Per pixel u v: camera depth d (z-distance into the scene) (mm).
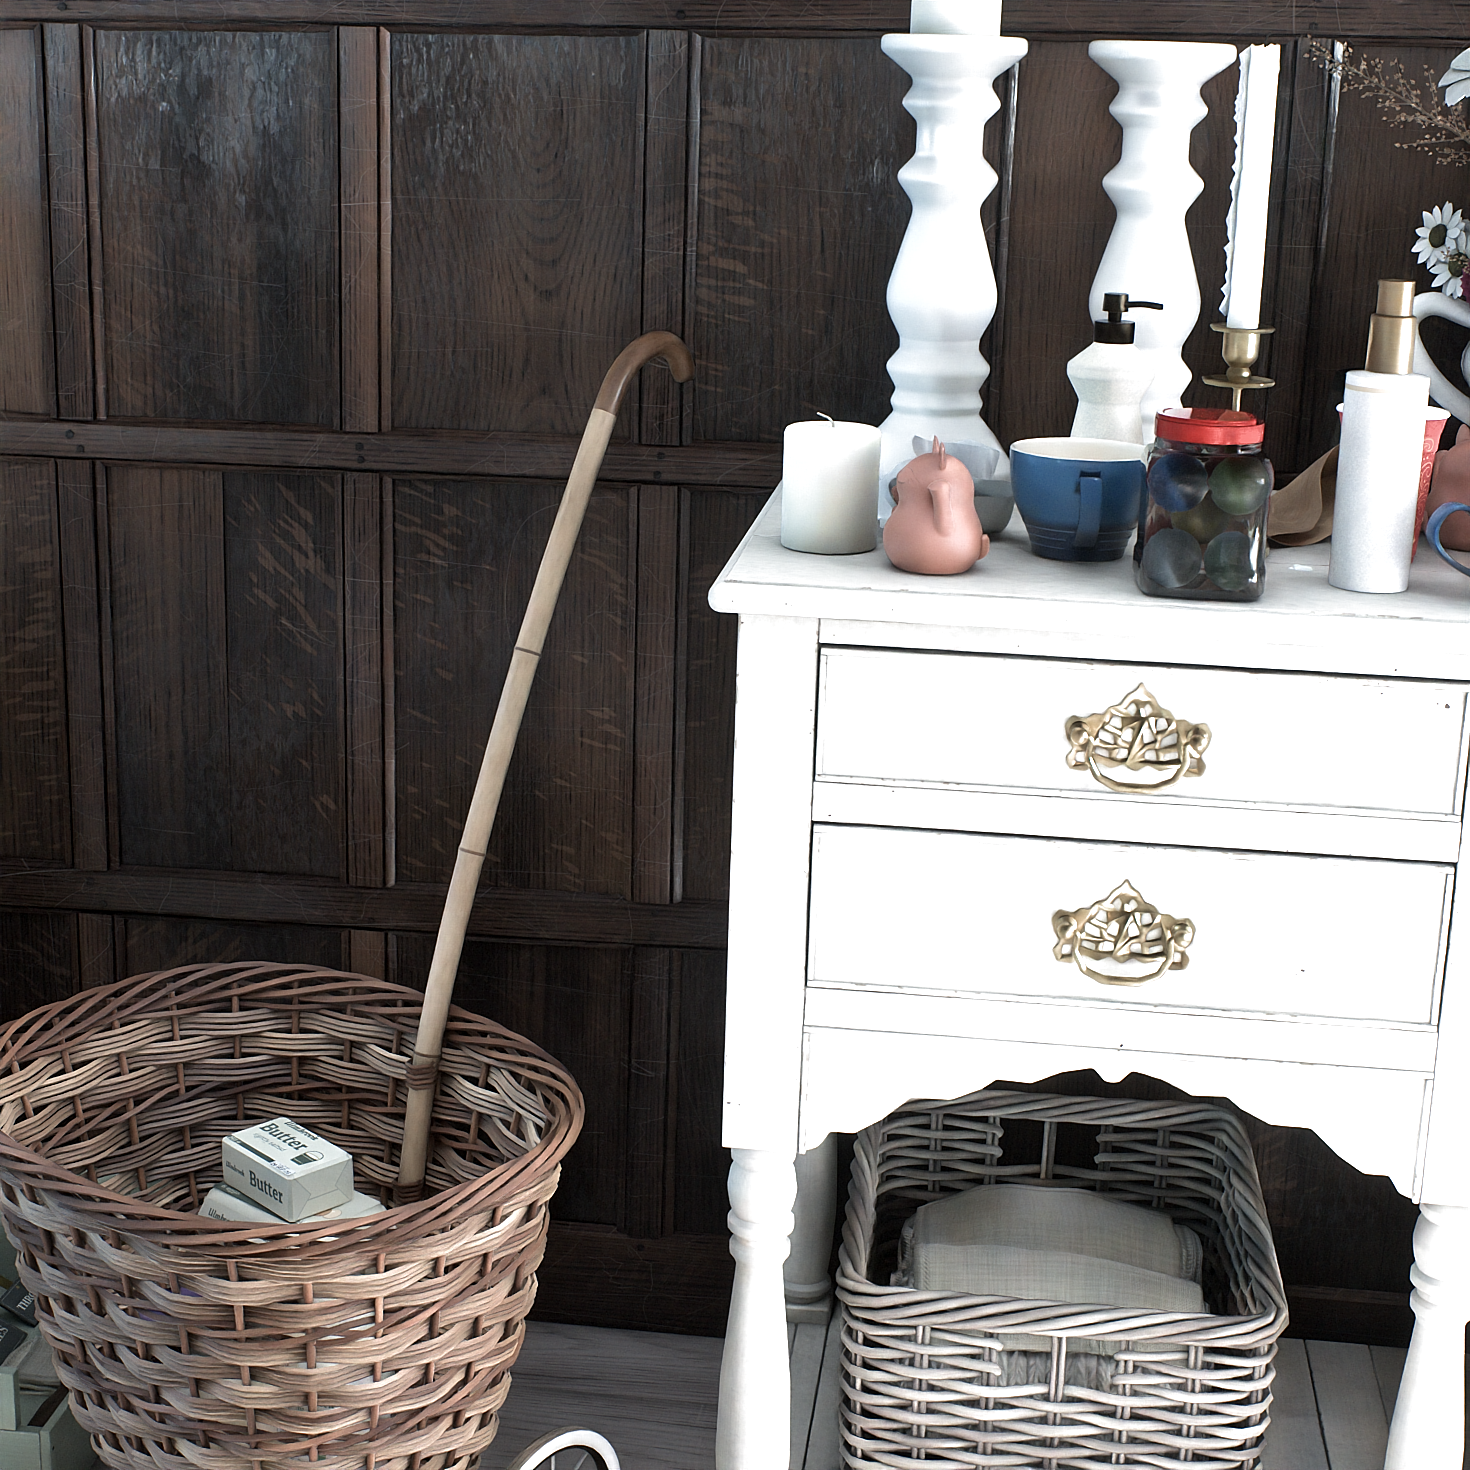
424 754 2343
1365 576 1690
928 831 1716
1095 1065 1744
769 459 2217
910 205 2158
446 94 2185
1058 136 2126
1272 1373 1871
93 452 2299
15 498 2332
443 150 2198
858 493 1762
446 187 2206
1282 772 1672
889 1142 2253
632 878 2342
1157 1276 1980
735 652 2277
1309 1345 2282
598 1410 2309
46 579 2348
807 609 1664
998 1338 1939
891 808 1714
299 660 2334
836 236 2175
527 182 2196
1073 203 2139
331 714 2344
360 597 2301
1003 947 1729
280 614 2328
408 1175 2085
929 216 1955
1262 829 1684
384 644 2312
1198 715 1670
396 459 2262
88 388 2284
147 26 2196
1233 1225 2110
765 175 2169
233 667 2346
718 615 2271
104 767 2380
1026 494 1758
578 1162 2430
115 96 2222
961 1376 1883
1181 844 1694
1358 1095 1724
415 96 2188
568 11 2142
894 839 1720
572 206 2197
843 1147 2388
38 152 2244
